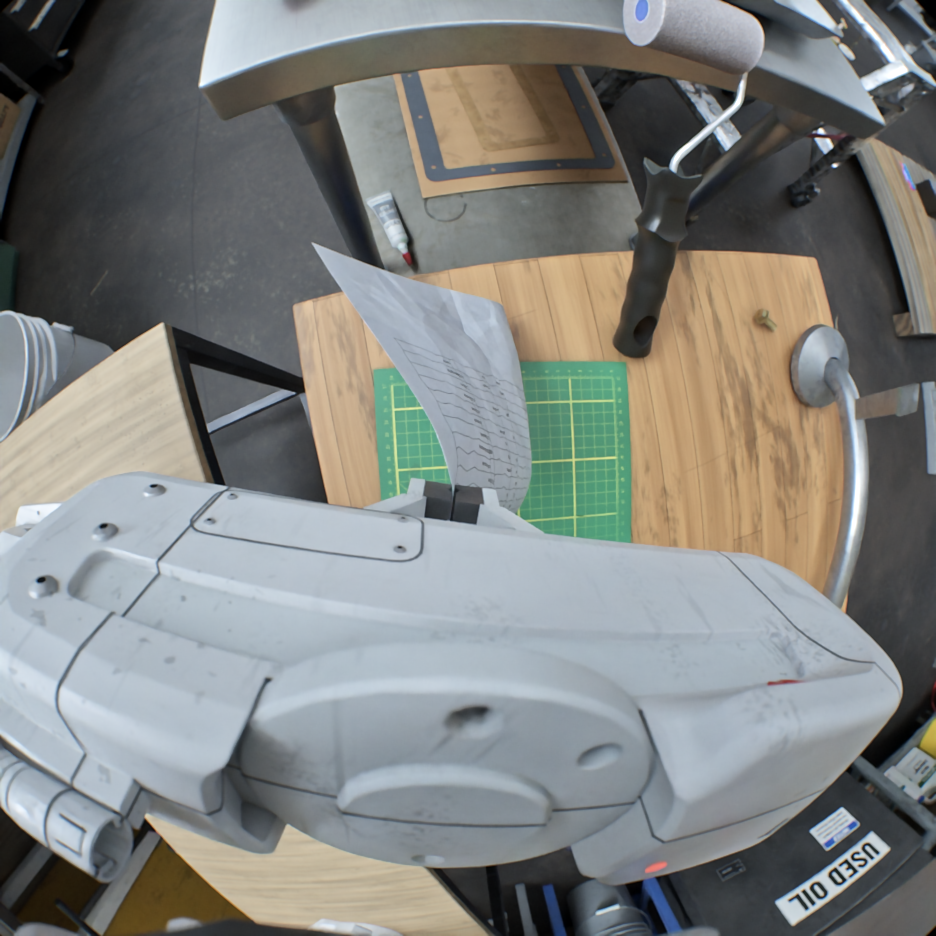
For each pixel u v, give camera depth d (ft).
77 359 2.338
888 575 3.693
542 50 0.590
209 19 2.497
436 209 2.176
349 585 0.235
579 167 2.176
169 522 0.251
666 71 0.630
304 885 1.316
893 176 2.744
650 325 1.051
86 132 2.557
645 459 1.201
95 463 1.098
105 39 2.291
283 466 3.129
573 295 1.144
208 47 0.464
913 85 0.759
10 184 2.476
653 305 0.964
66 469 1.089
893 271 3.320
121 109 2.578
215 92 0.514
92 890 1.813
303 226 2.953
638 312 0.992
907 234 2.827
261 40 0.475
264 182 2.879
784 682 0.184
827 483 1.261
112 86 2.494
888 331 3.380
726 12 0.362
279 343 3.038
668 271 0.888
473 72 2.064
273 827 0.169
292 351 3.051
